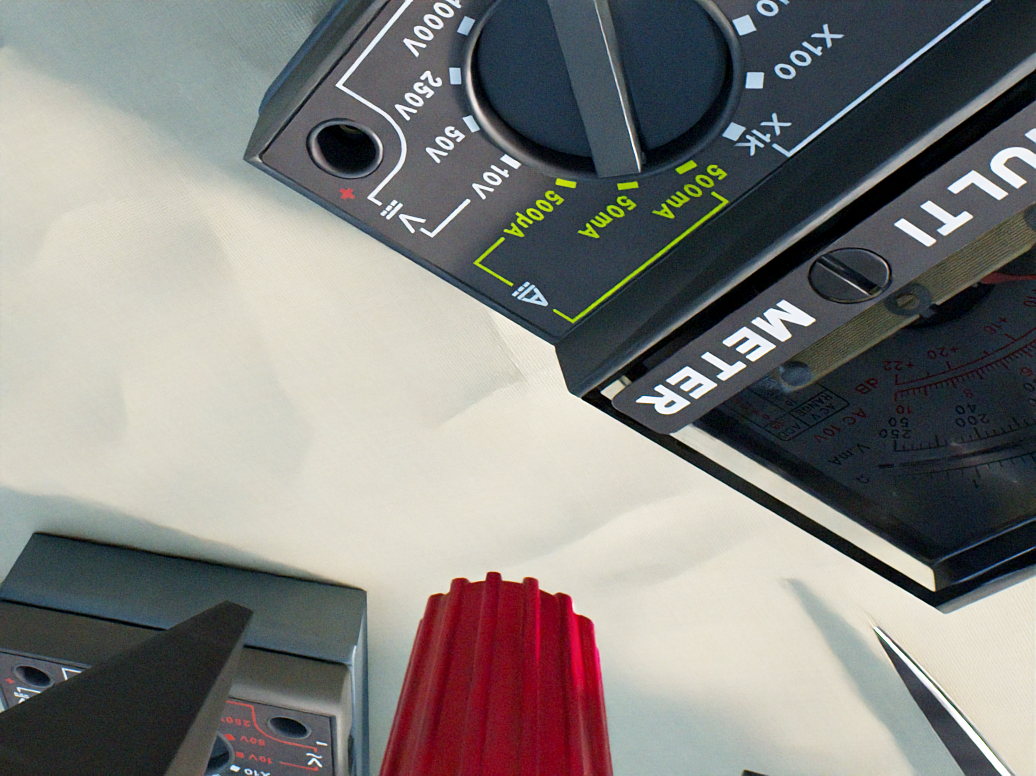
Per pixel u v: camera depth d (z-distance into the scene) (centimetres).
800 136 11.3
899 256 11.2
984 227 10.8
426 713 5.5
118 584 22.4
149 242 17.9
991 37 10.1
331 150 13.0
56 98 16.6
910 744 21.4
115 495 22.2
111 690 5.1
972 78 10.1
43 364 20.3
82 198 17.7
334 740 20.7
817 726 21.8
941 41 10.5
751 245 11.6
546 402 18.1
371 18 11.6
